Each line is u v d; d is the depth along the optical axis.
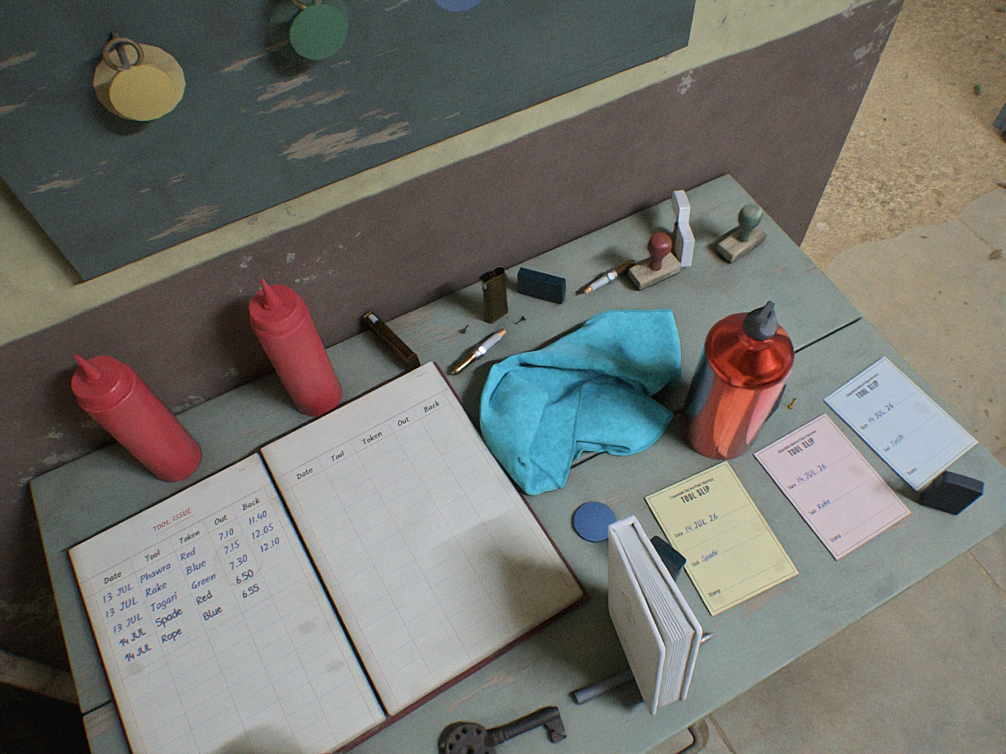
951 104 2.170
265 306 0.697
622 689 0.687
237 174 0.626
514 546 0.739
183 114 0.563
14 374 0.696
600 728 0.671
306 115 0.615
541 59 0.688
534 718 0.668
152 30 0.506
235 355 0.824
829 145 1.087
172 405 0.836
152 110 0.521
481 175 0.795
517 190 0.840
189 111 0.564
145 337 0.741
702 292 0.908
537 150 0.807
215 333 0.784
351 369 0.867
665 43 0.747
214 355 0.808
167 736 0.663
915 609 1.456
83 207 0.581
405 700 0.670
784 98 0.947
